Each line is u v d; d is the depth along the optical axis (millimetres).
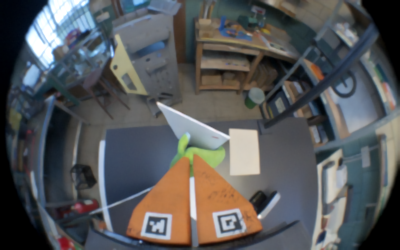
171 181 89
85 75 877
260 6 728
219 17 949
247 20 760
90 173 895
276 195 266
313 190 318
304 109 775
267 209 248
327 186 336
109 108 1270
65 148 915
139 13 558
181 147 155
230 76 1361
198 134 206
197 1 735
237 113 1395
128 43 423
